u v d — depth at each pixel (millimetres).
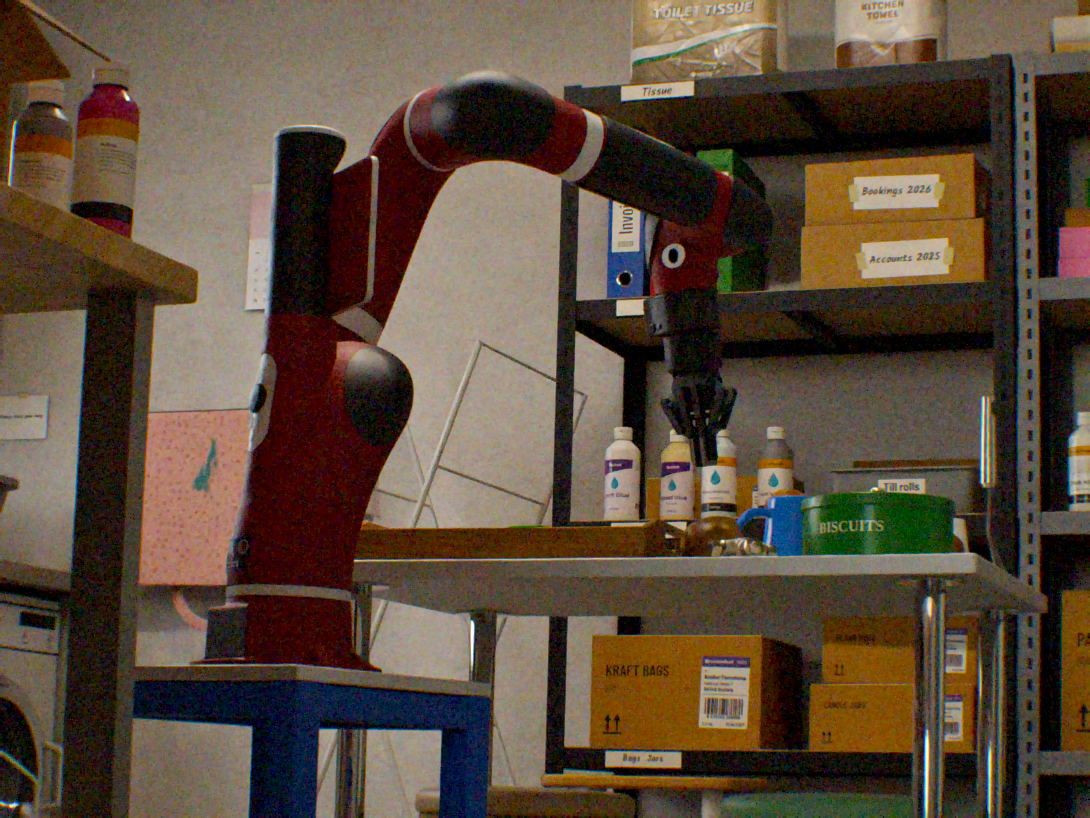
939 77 4509
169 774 5334
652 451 5062
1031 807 4210
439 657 5152
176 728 5347
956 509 4446
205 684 2431
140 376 2023
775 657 4623
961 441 4831
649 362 5099
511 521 5147
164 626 5402
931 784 2879
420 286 5321
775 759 4395
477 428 5213
